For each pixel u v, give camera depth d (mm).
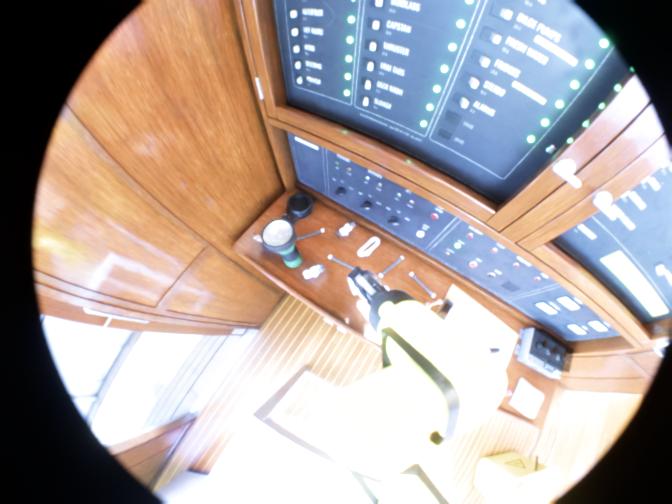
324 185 656
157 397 970
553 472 638
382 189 520
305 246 652
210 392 1069
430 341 159
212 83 317
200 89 304
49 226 150
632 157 127
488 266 518
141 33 147
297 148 569
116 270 311
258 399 1106
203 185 445
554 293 433
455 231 490
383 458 97
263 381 1162
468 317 595
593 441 939
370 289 289
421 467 104
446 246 559
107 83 152
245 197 607
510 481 666
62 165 144
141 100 219
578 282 310
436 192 372
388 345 200
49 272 162
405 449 102
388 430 105
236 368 1173
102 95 155
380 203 572
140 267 371
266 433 396
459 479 930
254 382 1151
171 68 230
